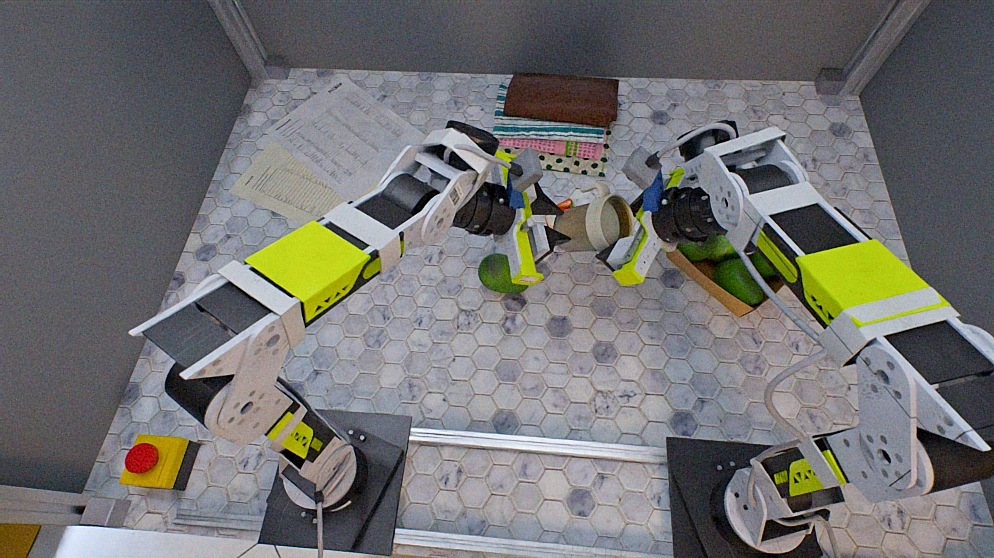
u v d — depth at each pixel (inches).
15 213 26.70
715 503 27.50
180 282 37.95
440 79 46.16
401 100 45.22
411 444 32.09
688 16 39.80
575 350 34.36
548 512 30.05
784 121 42.33
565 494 30.44
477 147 22.01
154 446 29.93
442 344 34.94
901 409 14.22
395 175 21.58
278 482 29.88
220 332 15.19
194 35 39.20
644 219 25.26
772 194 19.22
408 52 44.90
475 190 22.52
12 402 27.12
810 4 38.24
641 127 42.71
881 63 40.27
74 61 29.52
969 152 31.81
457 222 23.48
